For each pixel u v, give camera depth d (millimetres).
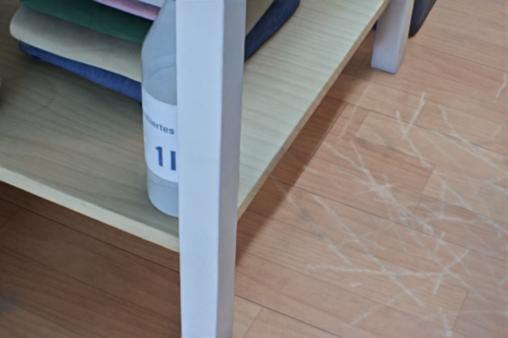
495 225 1097
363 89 1290
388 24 1271
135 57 940
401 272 1035
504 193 1140
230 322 923
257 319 977
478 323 983
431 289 1017
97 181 908
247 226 1080
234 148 758
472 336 969
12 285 996
